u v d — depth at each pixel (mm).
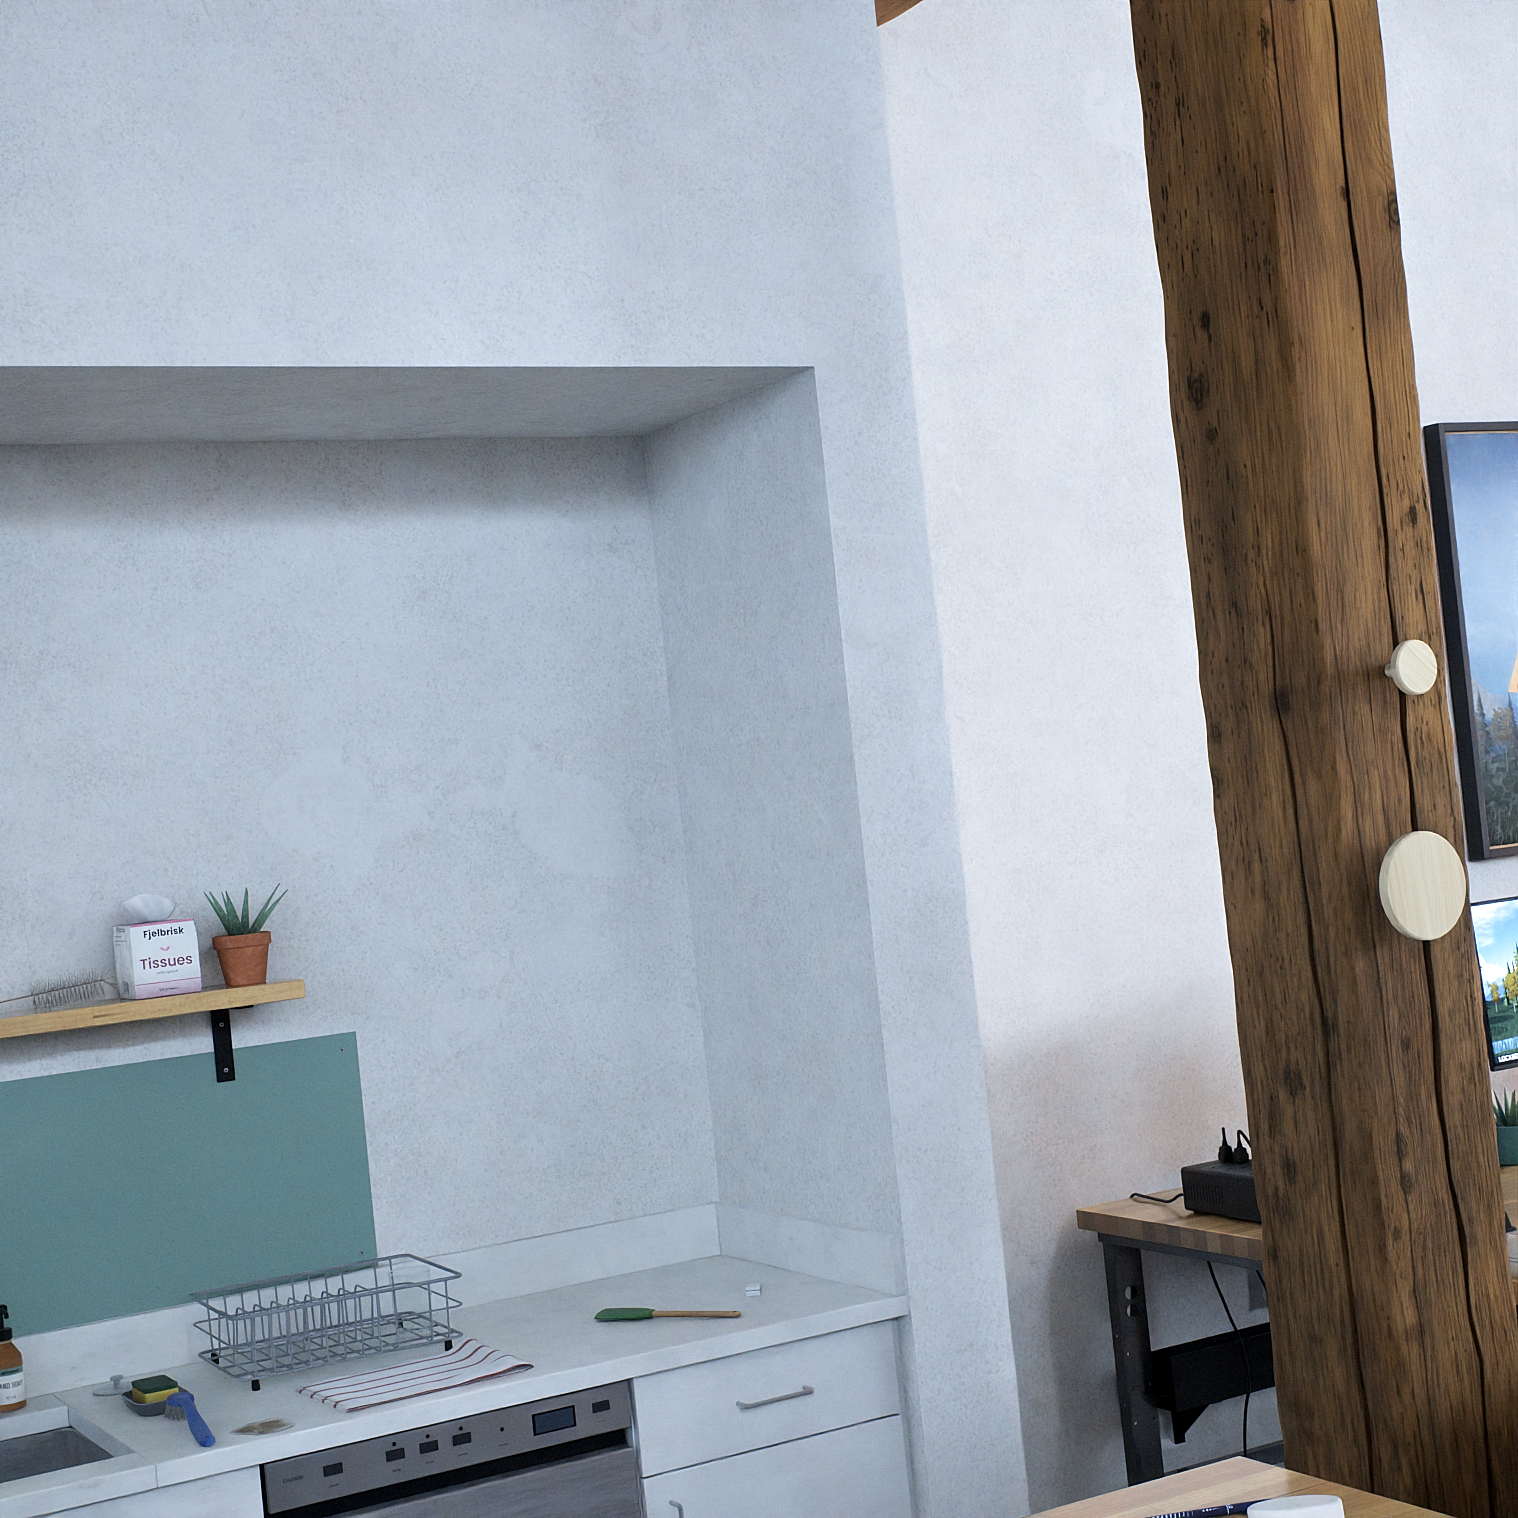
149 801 4251
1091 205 5652
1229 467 3943
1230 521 3949
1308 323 3830
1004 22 5564
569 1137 4596
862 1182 4269
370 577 4476
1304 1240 3932
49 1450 3967
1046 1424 5367
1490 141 6295
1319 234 3853
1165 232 4032
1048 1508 5355
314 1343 4162
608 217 4019
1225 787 4010
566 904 4624
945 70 5475
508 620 4604
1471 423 6122
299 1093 4346
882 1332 4168
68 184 3588
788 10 4216
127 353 3613
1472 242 6241
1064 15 5649
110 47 3632
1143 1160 5544
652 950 4706
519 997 4565
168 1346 4186
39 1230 4112
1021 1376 5344
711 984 4700
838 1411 4116
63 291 3574
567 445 4689
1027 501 5508
